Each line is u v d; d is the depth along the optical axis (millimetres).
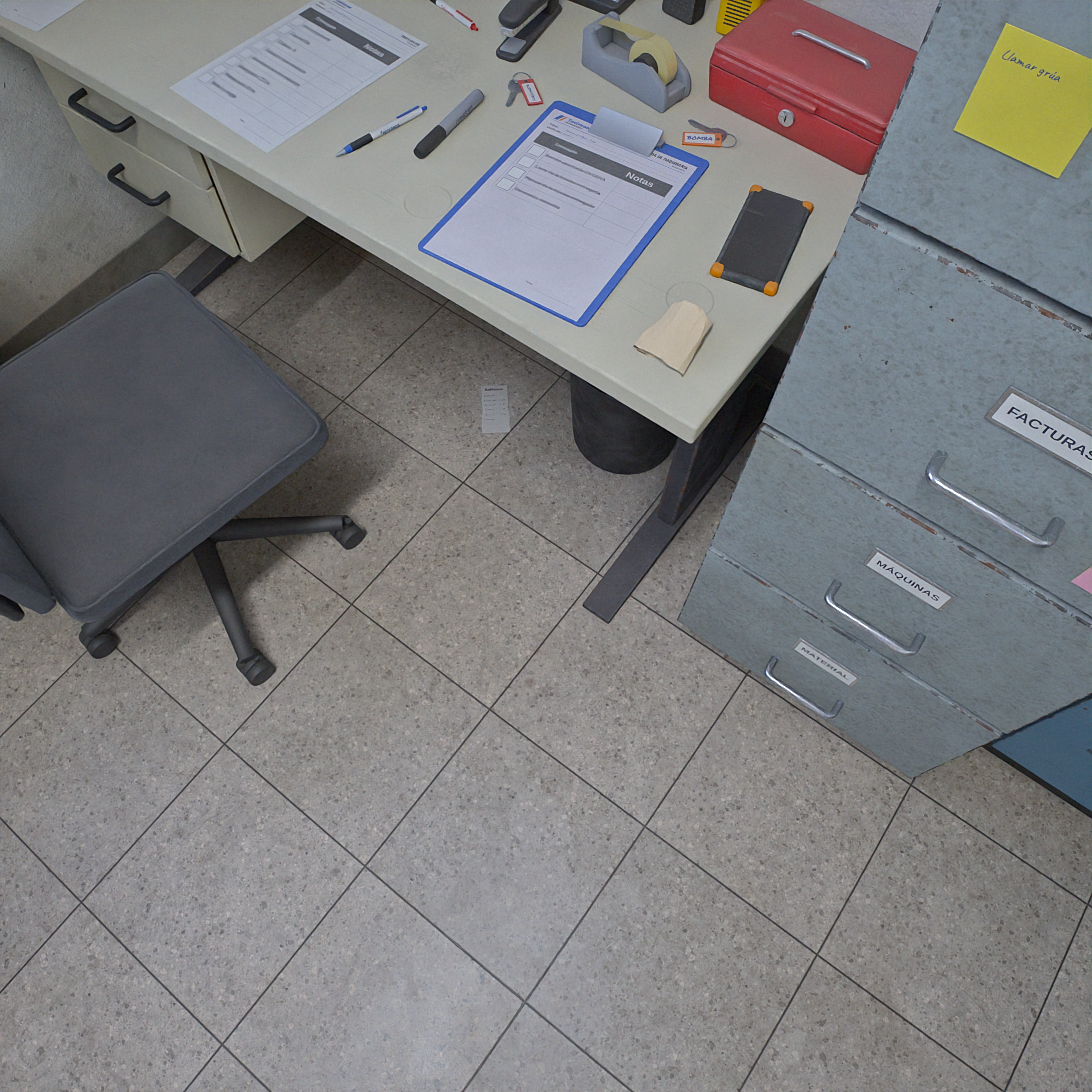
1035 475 736
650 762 1447
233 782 1431
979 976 1294
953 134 562
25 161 1547
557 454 1725
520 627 1558
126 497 1148
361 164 1047
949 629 988
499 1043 1257
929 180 598
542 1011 1277
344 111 1093
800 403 863
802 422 883
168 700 1495
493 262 966
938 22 515
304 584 1596
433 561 1617
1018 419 699
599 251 974
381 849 1383
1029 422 694
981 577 883
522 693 1502
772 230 980
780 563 1119
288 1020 1270
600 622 1562
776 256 961
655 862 1375
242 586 1594
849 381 796
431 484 1693
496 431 1748
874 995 1284
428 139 1043
